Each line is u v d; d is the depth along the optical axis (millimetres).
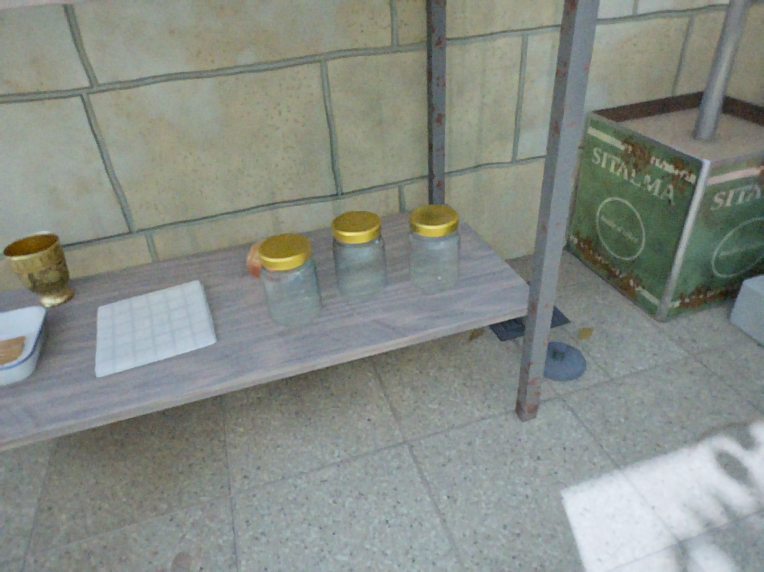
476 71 1100
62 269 896
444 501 835
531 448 907
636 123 1231
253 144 1039
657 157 1047
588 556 752
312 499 851
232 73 961
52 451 962
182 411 1023
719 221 1036
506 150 1222
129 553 795
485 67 1101
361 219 848
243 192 1084
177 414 1018
